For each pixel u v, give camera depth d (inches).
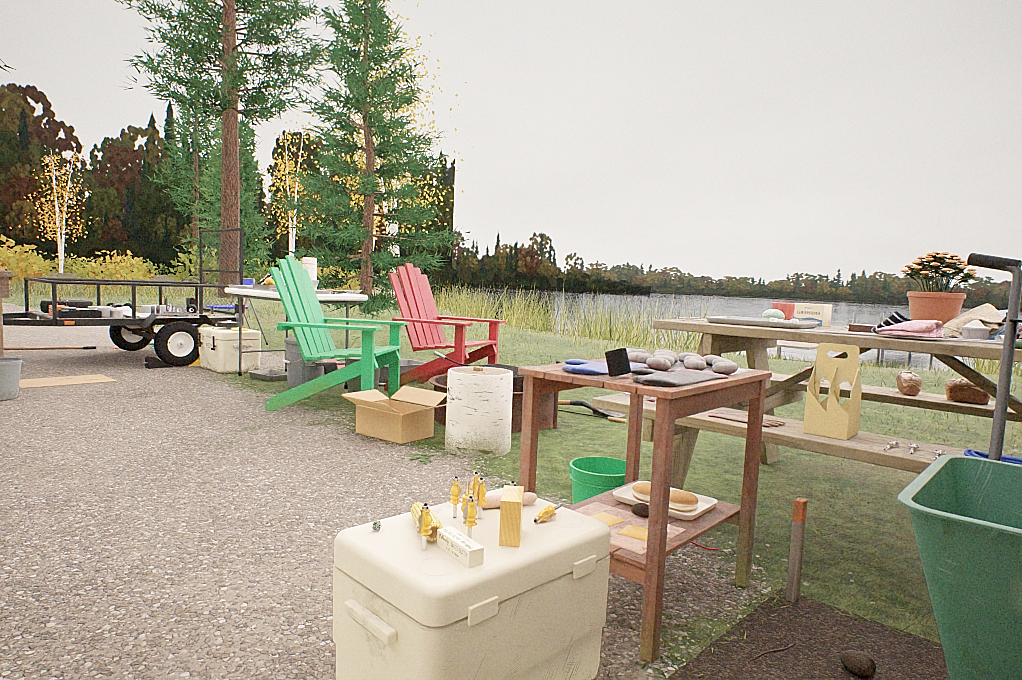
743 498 77.21
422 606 44.34
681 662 61.57
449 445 132.57
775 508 106.63
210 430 142.17
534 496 61.31
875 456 75.38
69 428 138.75
